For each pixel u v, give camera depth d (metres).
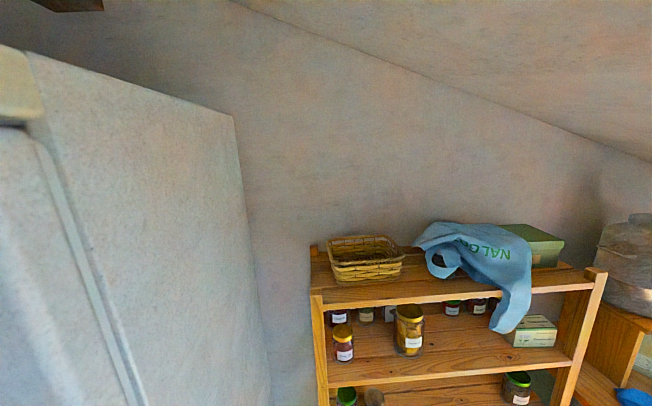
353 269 0.693
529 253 0.695
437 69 0.717
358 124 0.824
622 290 0.785
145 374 0.310
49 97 0.217
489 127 0.849
